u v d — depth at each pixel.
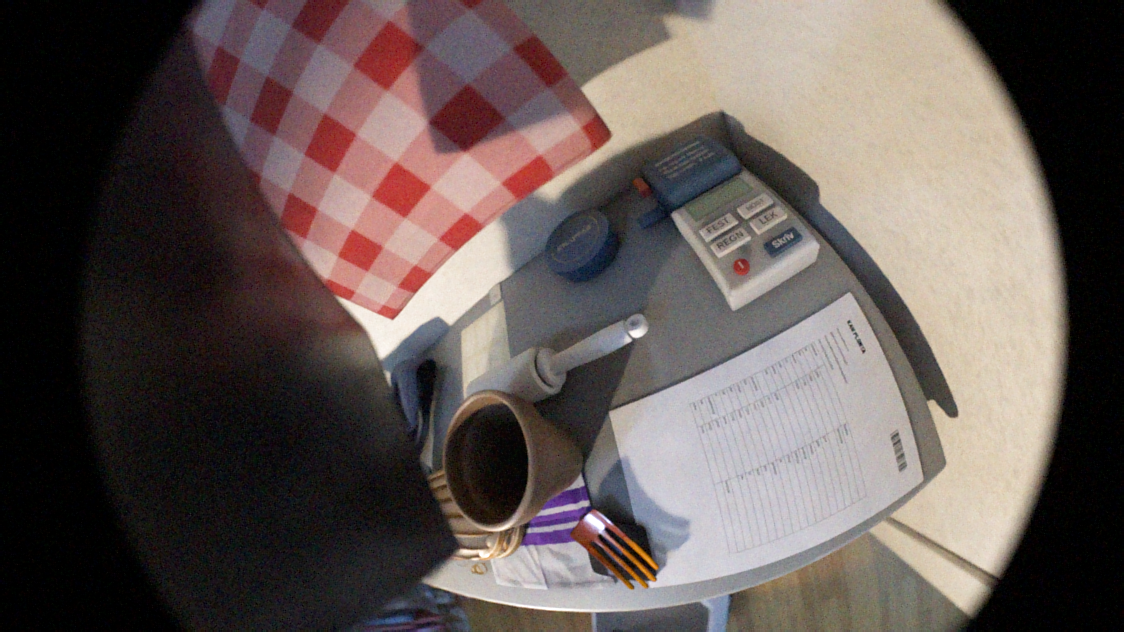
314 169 0.093
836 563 0.394
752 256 0.194
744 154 0.292
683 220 0.244
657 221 0.301
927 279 0.084
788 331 0.184
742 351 0.205
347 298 0.177
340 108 0.074
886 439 0.101
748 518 0.151
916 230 0.080
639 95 0.240
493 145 0.118
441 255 0.176
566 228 0.338
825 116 0.111
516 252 0.398
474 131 0.110
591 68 0.206
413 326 0.462
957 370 0.061
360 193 0.119
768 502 0.147
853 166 0.118
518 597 0.221
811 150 0.159
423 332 0.483
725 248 0.206
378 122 0.090
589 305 0.316
